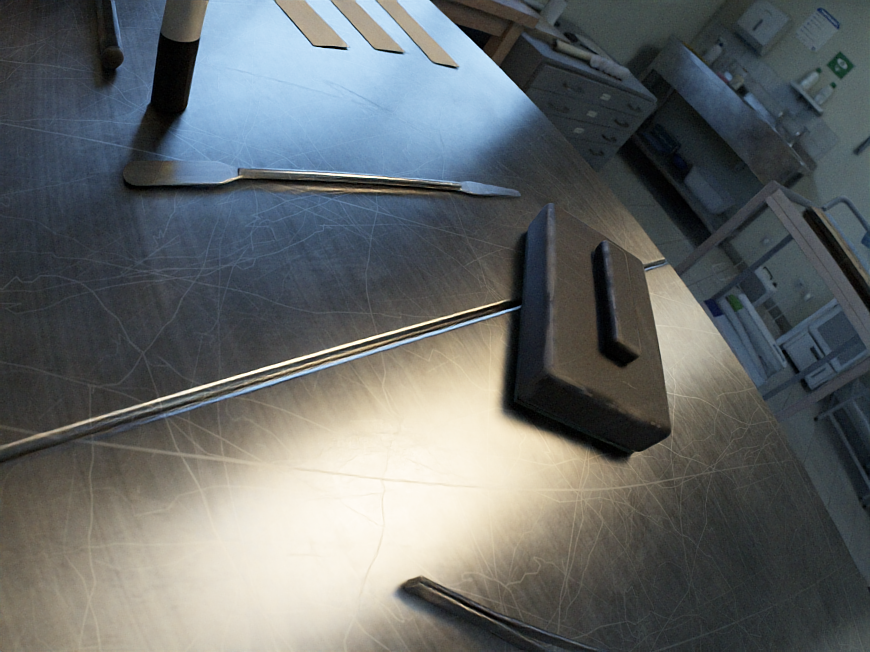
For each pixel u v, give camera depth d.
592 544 0.145
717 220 2.994
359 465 0.124
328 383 0.133
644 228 2.694
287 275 0.145
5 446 0.080
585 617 0.129
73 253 0.112
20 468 0.080
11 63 0.130
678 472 0.186
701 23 2.893
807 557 0.205
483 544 0.128
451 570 0.119
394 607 0.107
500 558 0.128
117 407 0.099
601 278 0.186
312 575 0.102
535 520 0.140
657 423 0.161
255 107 0.183
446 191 0.213
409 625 0.106
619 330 0.164
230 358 0.122
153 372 0.109
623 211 0.304
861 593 0.218
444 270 0.182
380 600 0.106
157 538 0.090
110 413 0.098
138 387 0.105
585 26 2.438
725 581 0.165
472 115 0.273
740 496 0.200
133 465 0.095
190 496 0.098
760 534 0.193
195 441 0.106
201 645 0.082
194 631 0.083
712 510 0.184
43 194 0.115
